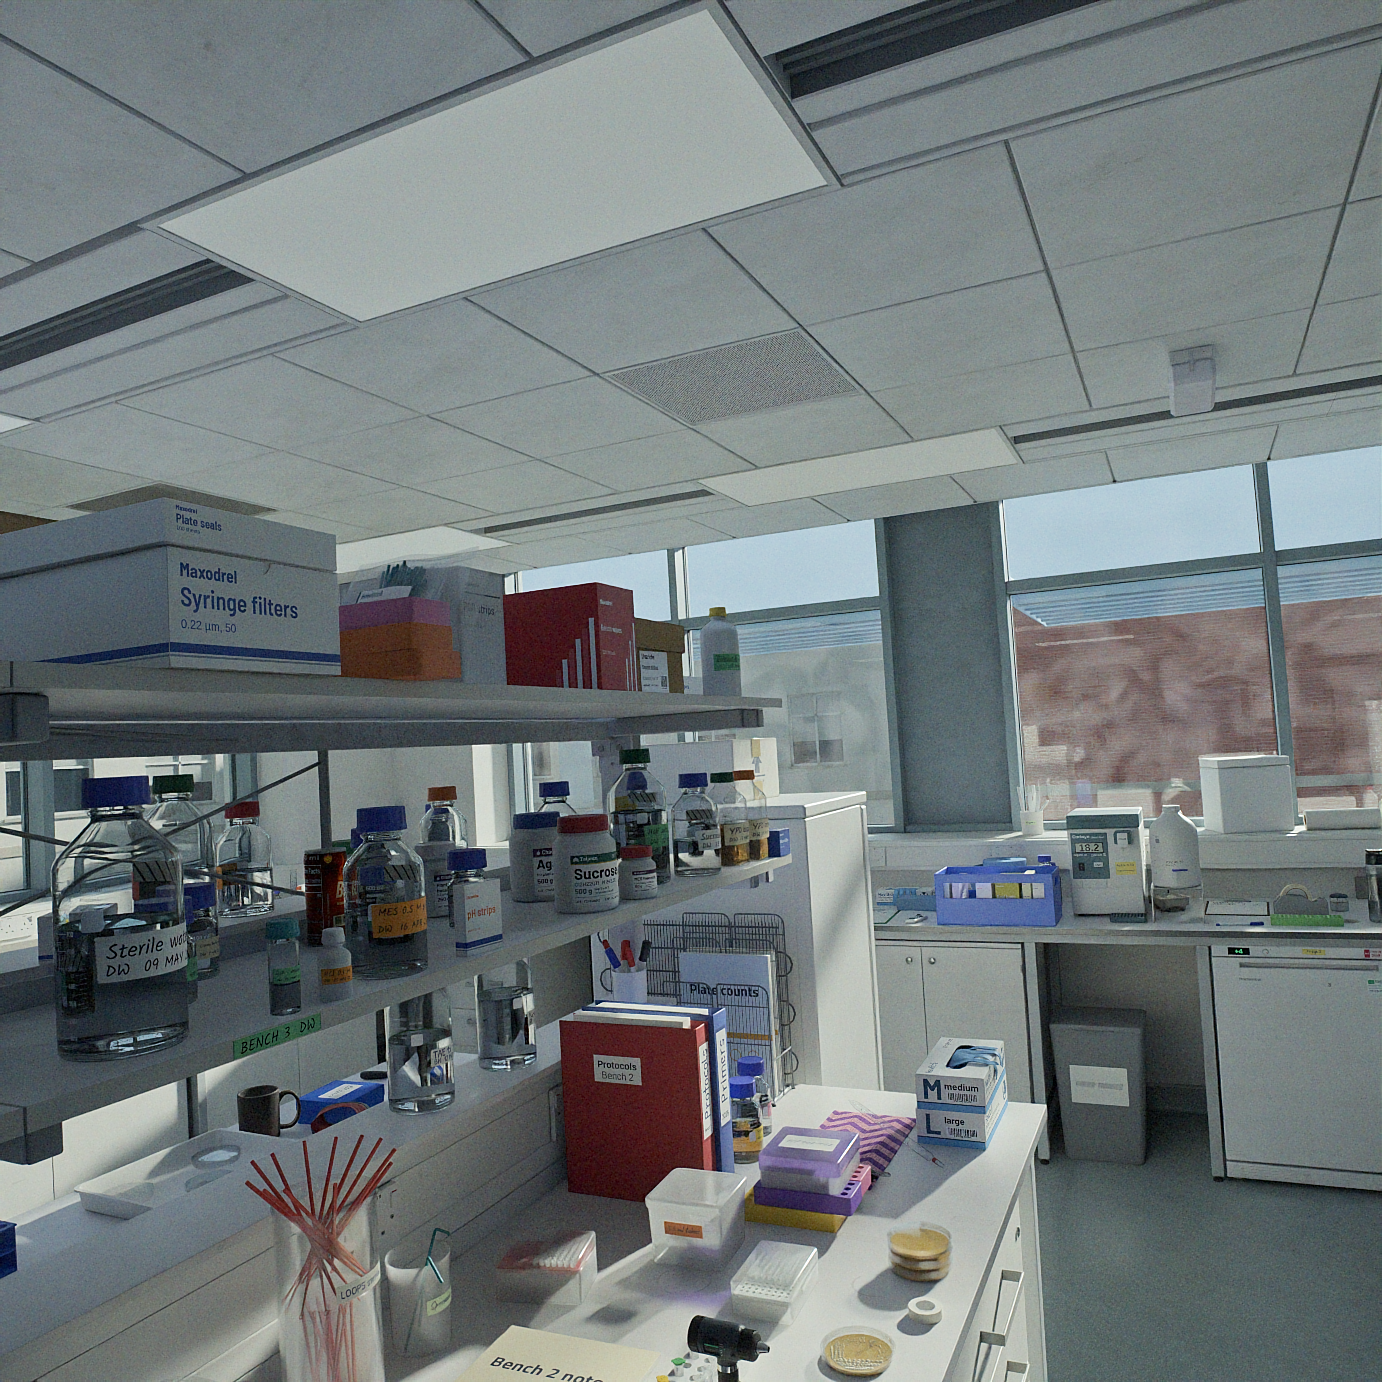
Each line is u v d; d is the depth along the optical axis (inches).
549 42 60.00
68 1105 29.56
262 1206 49.86
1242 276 97.30
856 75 65.16
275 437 128.91
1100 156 75.38
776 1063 88.96
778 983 90.67
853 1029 102.47
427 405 120.83
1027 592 202.10
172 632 33.27
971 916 160.60
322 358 104.90
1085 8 59.41
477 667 55.37
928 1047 163.57
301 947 52.25
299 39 58.28
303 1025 37.59
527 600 61.08
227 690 35.76
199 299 90.45
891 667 208.95
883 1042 166.67
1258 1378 100.57
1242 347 116.33
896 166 75.41
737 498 176.09
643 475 157.54
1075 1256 127.13
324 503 163.05
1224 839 168.72
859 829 109.16
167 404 114.93
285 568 37.75
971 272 93.80
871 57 64.77
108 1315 42.44
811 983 93.75
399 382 112.94
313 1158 55.80
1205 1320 111.28
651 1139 68.44
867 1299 54.97
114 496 151.32
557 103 65.89
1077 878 162.15
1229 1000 144.49
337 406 119.30
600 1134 70.02
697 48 61.37
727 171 75.04
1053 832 190.65
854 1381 47.86
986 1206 65.01
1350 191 82.52
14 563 36.10
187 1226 47.96
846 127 70.19
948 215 83.11
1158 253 91.76
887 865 192.62
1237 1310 112.72
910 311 101.75
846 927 102.82
